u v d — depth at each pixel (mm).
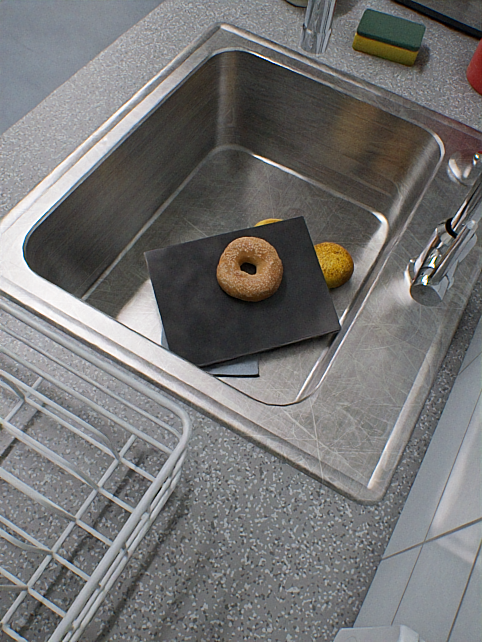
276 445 513
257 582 457
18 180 648
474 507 330
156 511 456
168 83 749
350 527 485
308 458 509
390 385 554
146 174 779
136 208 797
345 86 777
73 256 709
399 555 427
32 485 481
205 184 894
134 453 502
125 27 2256
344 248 853
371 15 820
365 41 807
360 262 842
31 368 508
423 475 487
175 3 848
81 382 531
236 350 731
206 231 847
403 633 227
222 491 492
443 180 701
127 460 499
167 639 431
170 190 865
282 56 799
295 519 485
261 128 892
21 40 2166
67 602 438
